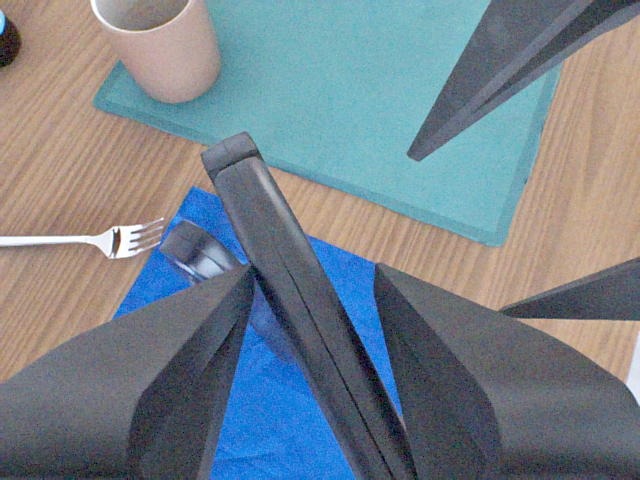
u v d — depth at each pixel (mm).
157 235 416
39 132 482
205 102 482
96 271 435
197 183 457
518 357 83
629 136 452
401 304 117
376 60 487
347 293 417
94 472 69
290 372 399
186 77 447
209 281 125
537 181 442
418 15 503
